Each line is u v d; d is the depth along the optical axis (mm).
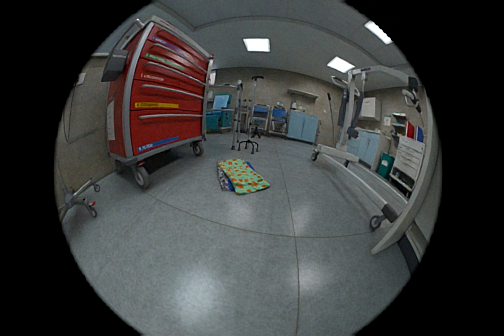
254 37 1181
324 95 2608
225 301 123
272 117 3313
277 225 354
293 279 176
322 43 819
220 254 239
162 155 876
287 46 1321
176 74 391
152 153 427
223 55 1961
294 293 139
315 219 378
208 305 105
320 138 3242
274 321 75
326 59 1278
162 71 295
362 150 1812
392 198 476
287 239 299
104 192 262
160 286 105
